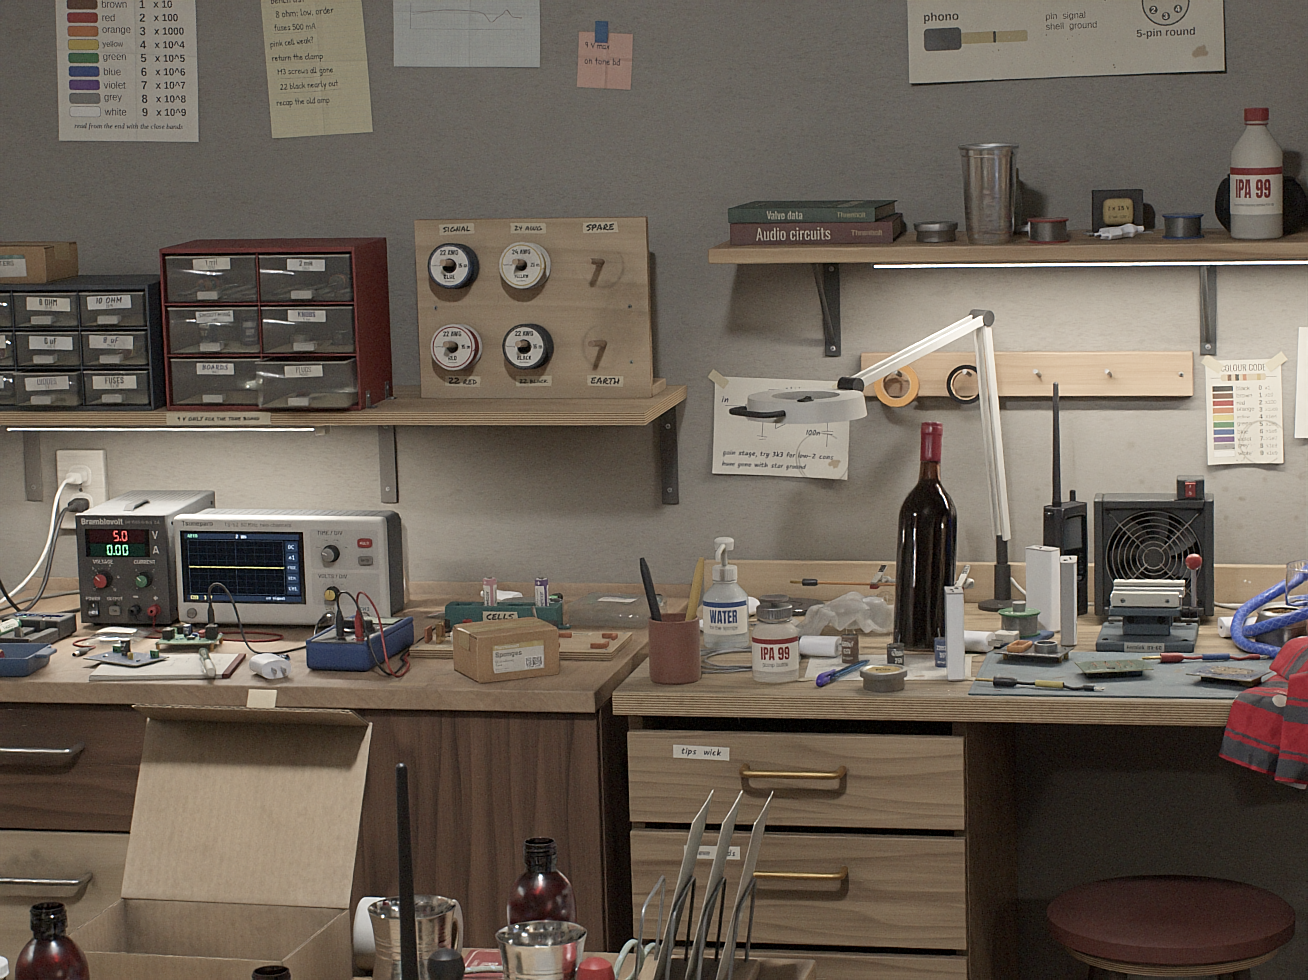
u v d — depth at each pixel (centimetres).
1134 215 439.8
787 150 455.9
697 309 462.0
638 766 410.8
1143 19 443.0
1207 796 458.2
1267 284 445.5
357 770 273.8
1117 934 407.8
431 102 465.1
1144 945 405.4
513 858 416.1
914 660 421.0
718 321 461.7
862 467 460.8
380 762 417.7
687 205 460.0
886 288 456.1
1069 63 445.8
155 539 454.4
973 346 455.0
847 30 451.7
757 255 434.1
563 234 449.1
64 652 441.8
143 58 472.6
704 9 455.2
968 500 458.5
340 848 271.9
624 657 428.3
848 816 406.3
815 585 428.2
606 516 469.4
